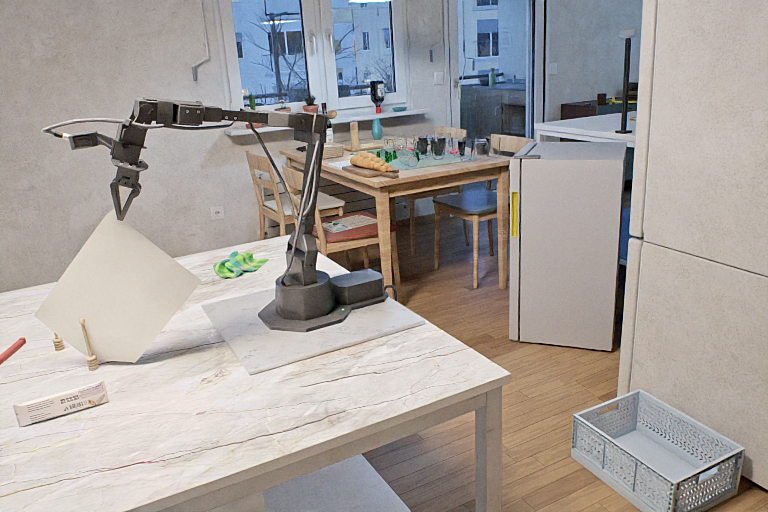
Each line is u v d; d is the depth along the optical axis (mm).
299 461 952
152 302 1208
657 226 1938
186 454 938
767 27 1508
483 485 1184
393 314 1369
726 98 1646
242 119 1205
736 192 1676
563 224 2582
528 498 1863
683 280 1890
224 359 1233
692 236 1831
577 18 5094
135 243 1180
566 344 2747
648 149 1923
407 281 3683
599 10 5182
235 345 1269
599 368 2573
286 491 1621
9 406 1102
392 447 2152
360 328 1311
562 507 1815
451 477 1980
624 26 5358
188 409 1062
